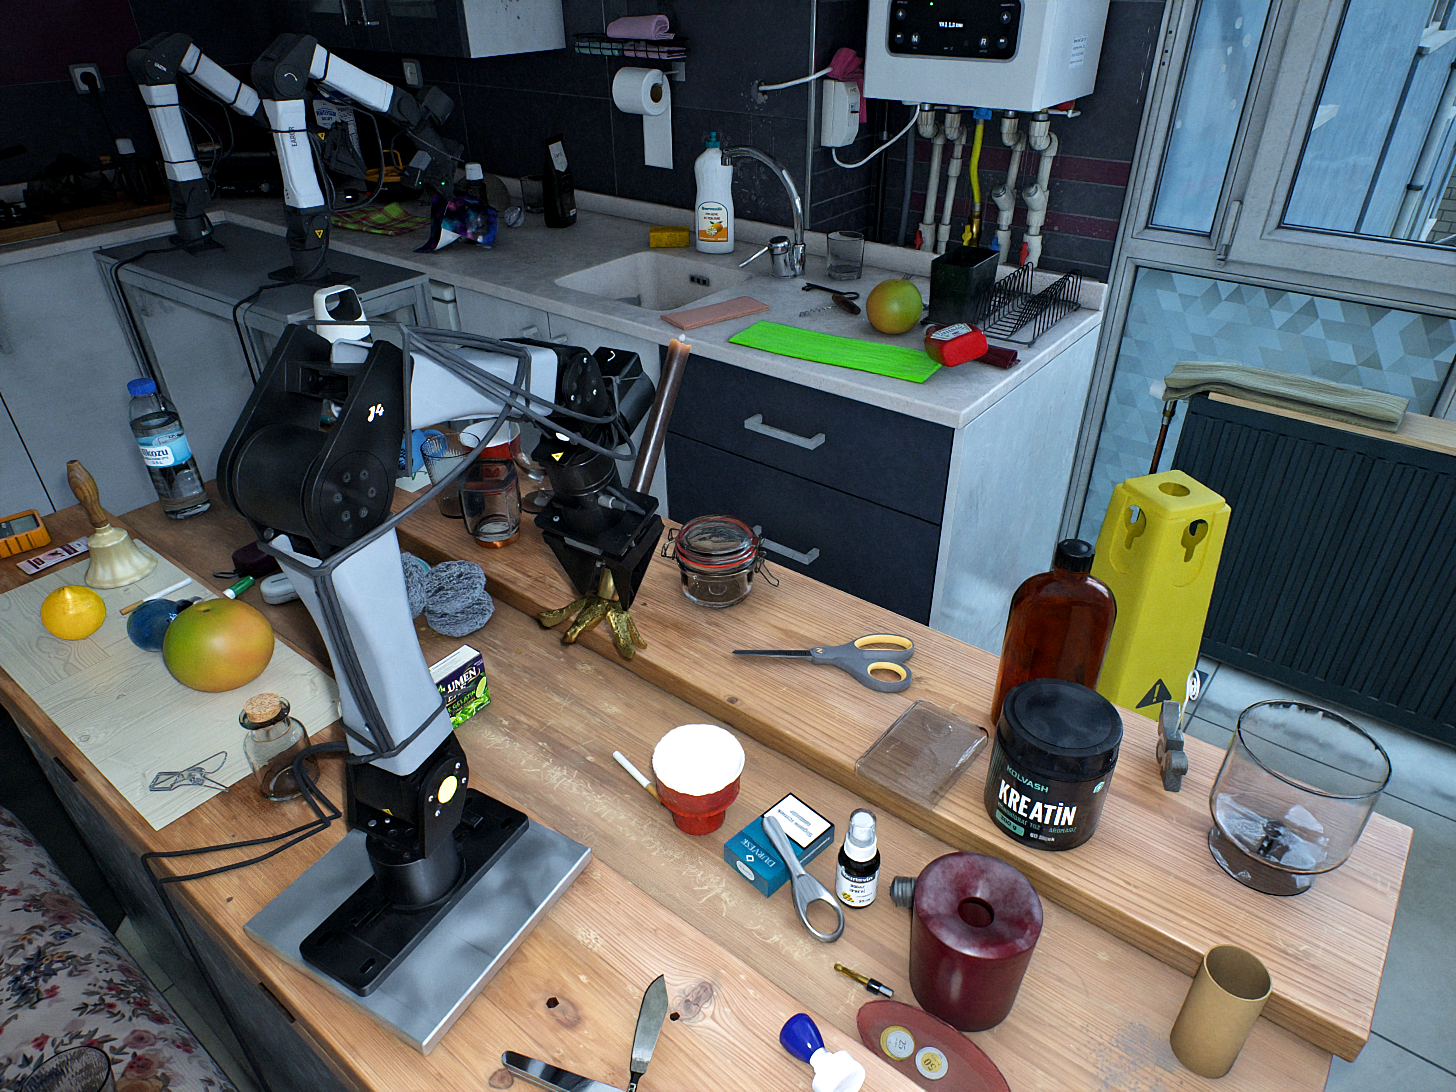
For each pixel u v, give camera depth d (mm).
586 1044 674
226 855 820
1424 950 1648
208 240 2184
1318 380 1824
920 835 873
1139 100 1885
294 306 1814
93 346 2508
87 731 951
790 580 1165
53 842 1880
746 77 2102
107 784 891
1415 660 1865
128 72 2861
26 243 2348
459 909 752
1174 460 1989
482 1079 654
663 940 744
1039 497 1915
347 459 543
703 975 719
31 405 2441
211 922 784
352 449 545
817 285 1955
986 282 1730
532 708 1025
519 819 817
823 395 1610
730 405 1758
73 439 2544
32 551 1243
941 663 1027
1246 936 741
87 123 2822
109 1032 1097
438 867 732
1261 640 2044
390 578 607
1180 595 1207
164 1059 1085
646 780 924
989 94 1772
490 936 731
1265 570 1972
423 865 719
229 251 2155
